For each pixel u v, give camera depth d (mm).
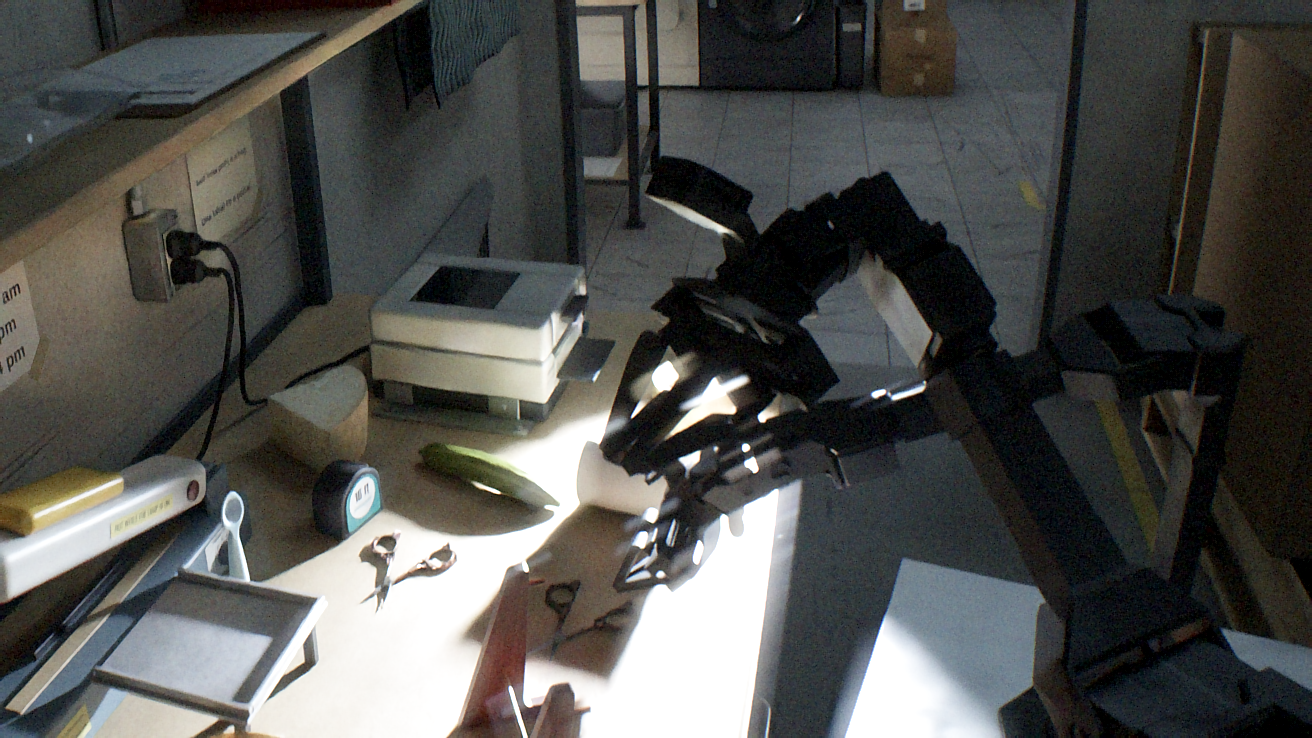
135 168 877
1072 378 751
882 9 5172
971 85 5227
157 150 903
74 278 1321
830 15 5317
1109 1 2348
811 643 2089
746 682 931
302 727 989
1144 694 451
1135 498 2241
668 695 938
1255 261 1935
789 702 1962
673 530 966
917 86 5186
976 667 1004
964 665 1010
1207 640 470
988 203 3880
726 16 5539
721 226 598
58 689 992
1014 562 2156
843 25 5345
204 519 1213
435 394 1467
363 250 2105
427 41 1965
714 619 1014
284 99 1735
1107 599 479
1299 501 1749
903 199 602
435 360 1448
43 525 949
